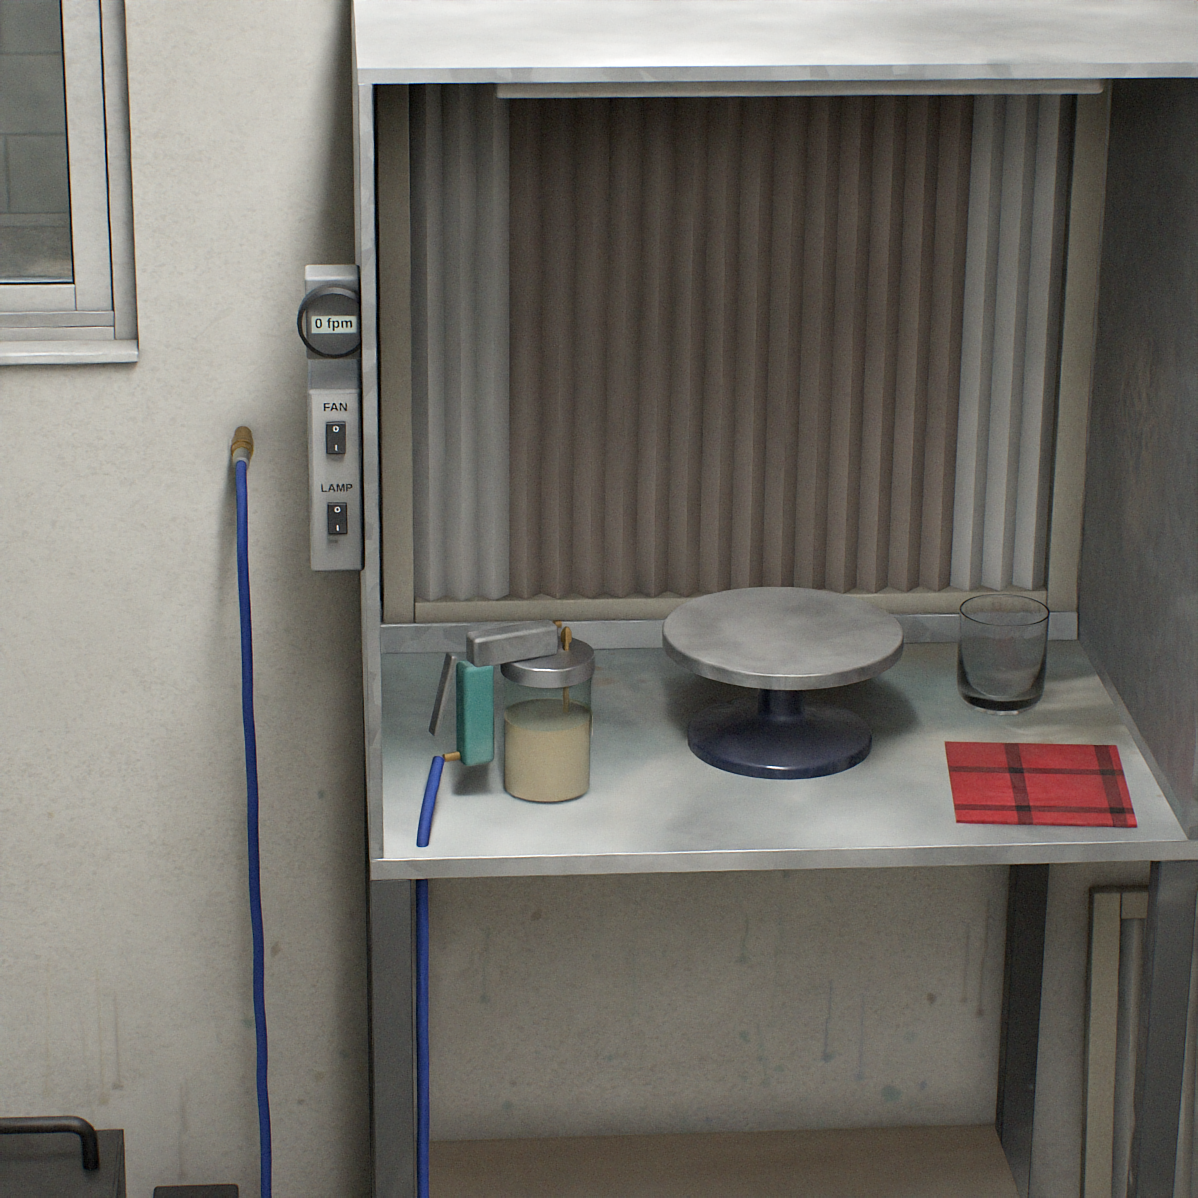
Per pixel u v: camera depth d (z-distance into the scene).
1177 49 2.815
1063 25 2.899
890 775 3.141
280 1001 3.724
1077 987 3.791
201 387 3.472
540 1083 3.784
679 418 3.363
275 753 3.620
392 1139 3.066
